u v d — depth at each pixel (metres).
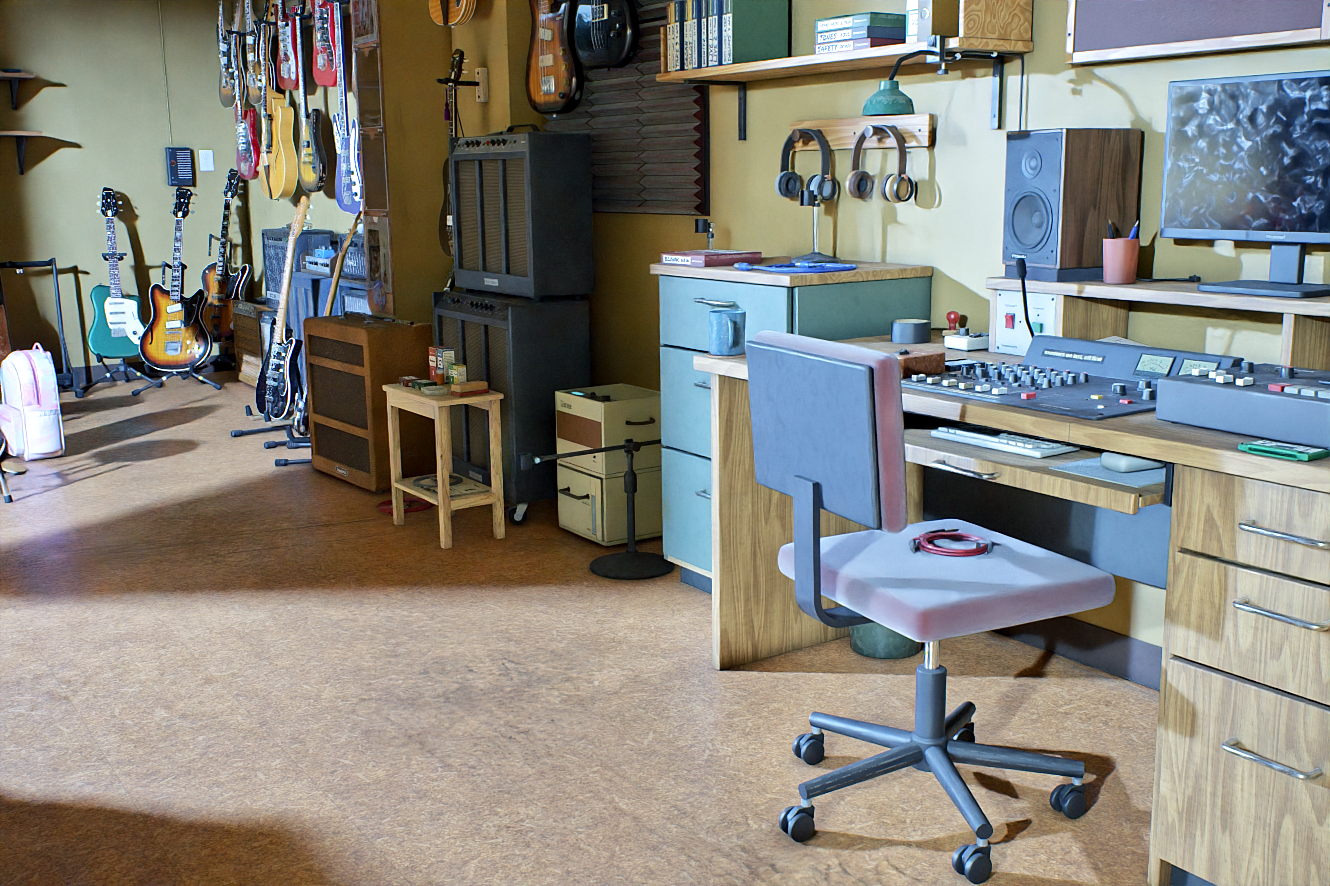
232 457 5.530
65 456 5.595
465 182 4.568
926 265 3.372
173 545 4.211
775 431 2.267
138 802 2.475
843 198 3.598
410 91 4.972
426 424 4.898
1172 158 2.618
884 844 2.283
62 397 7.124
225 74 7.515
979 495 3.216
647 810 2.417
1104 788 2.478
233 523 4.470
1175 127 2.604
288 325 5.889
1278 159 2.437
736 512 3.042
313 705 2.919
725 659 3.092
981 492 3.209
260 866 2.238
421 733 2.764
